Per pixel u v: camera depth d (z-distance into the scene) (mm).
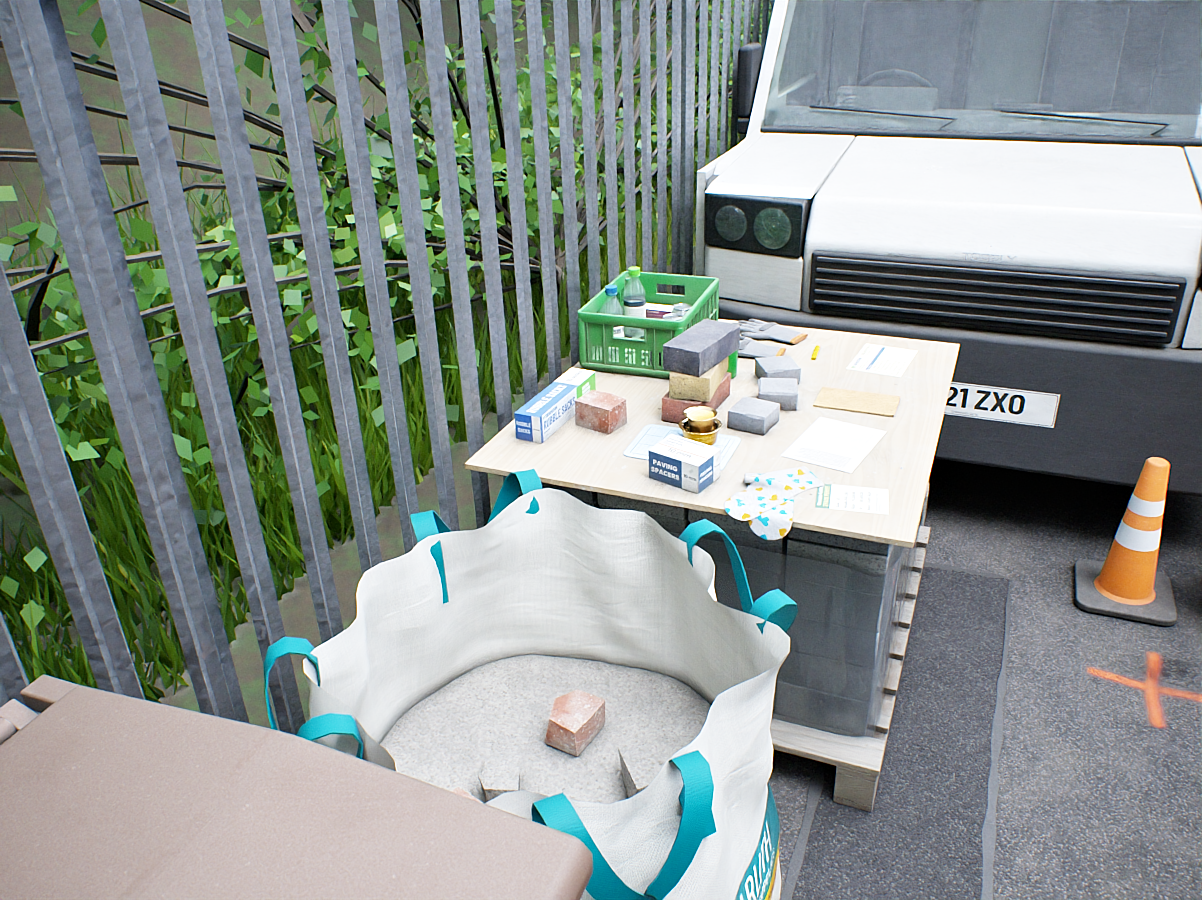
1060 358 2866
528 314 2548
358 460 1939
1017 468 3068
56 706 1180
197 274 1471
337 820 993
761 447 2245
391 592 1854
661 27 3115
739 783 1620
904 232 2948
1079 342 2845
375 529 2022
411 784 1038
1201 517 3311
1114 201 2846
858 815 2224
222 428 1582
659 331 2563
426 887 930
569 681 2076
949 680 2622
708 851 1483
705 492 2068
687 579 1888
